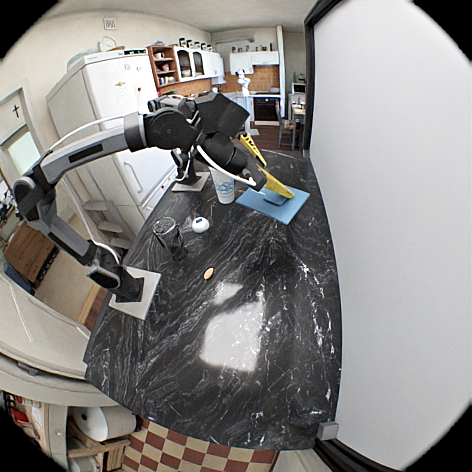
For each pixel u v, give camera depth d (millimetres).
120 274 399
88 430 310
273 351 355
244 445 198
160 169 1332
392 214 225
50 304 1305
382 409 106
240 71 2700
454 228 89
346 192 434
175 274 518
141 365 339
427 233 139
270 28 2149
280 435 209
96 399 399
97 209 1114
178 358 357
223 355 360
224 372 332
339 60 304
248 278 490
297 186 743
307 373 306
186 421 245
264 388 298
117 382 297
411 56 65
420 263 148
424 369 79
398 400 89
